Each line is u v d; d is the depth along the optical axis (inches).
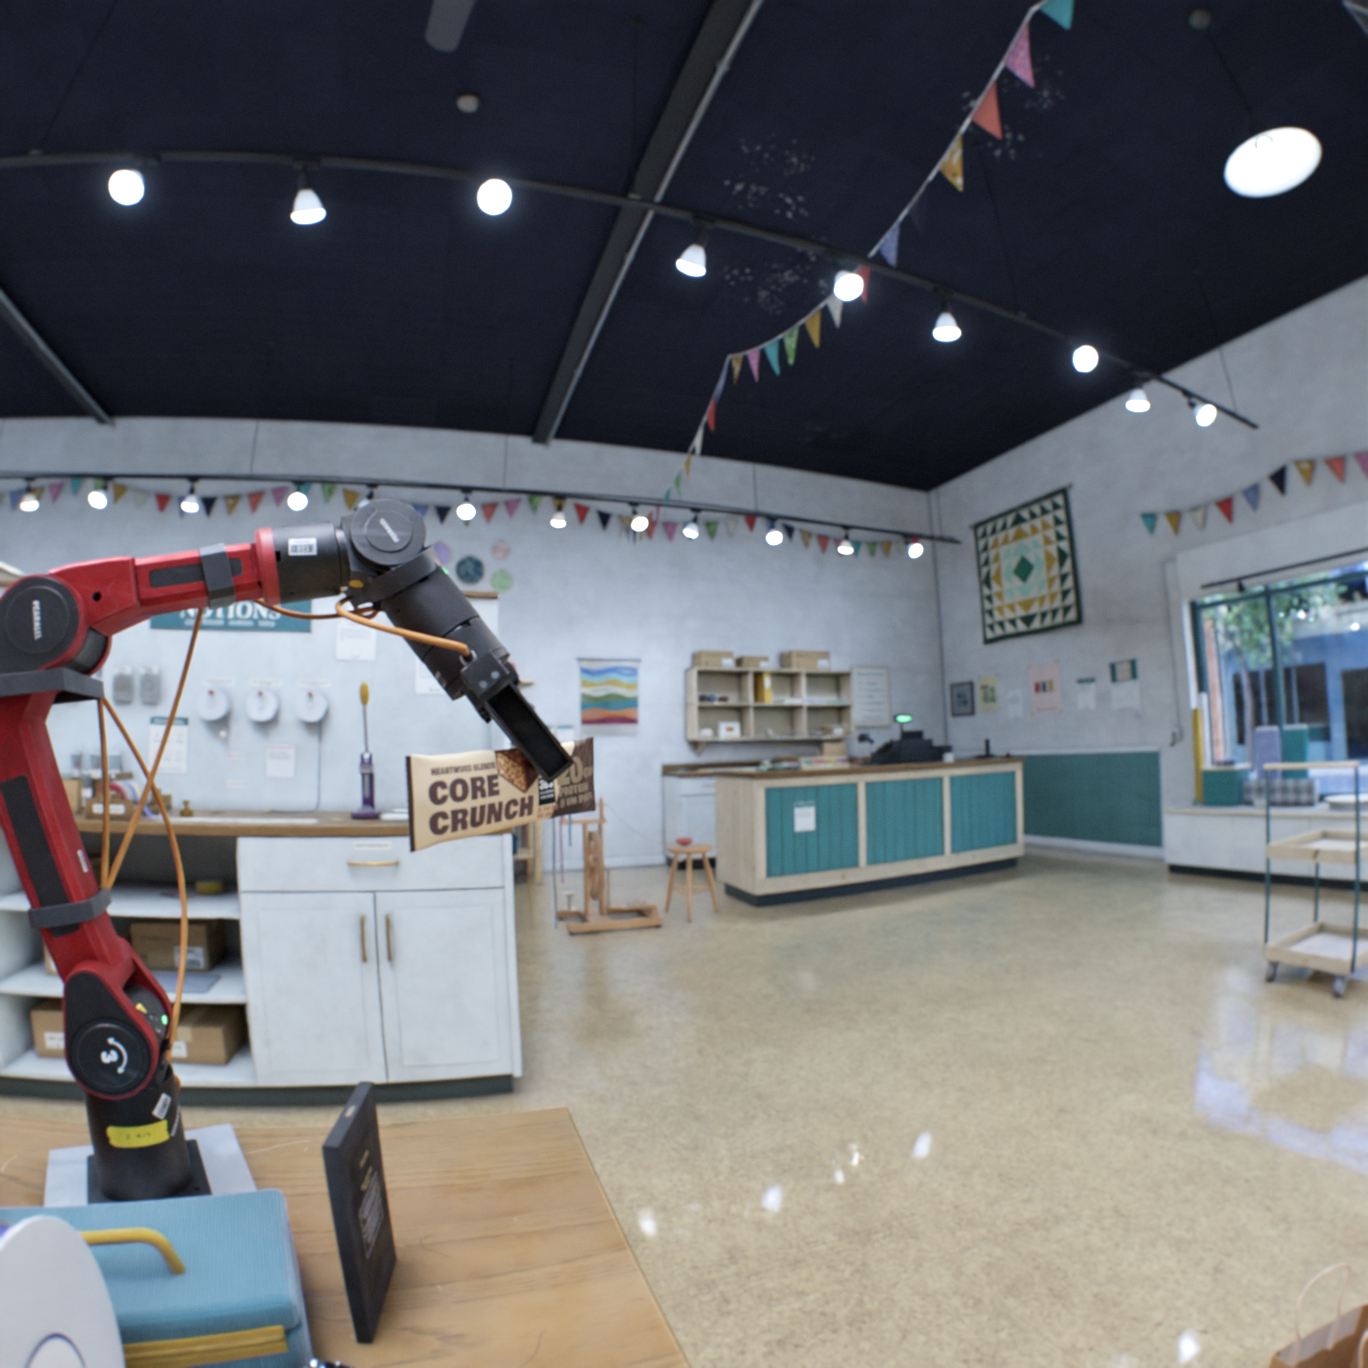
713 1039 97.33
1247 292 151.25
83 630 14.50
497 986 78.41
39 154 59.41
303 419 232.26
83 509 202.28
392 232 143.22
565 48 98.30
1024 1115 66.97
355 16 85.50
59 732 79.30
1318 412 152.12
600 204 140.67
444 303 174.12
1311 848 86.30
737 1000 114.00
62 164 98.85
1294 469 161.28
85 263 130.06
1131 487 218.85
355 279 158.83
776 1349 37.50
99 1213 10.51
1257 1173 46.37
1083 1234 45.06
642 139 121.61
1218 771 178.29
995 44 93.30
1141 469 214.31
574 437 266.26
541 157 125.01
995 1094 72.94
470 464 254.29
